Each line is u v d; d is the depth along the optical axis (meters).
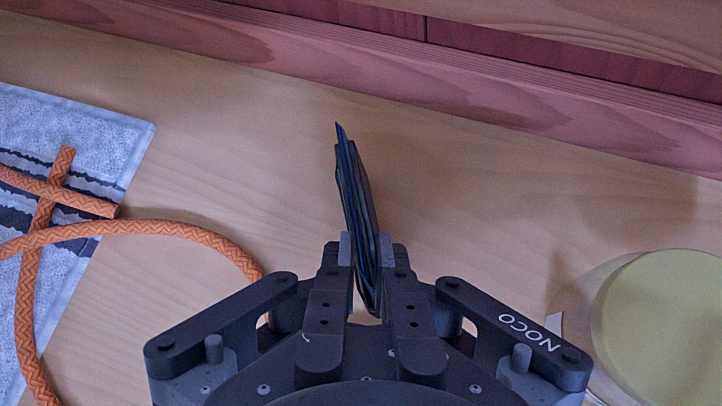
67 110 0.332
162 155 0.312
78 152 0.320
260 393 0.113
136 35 0.336
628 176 0.258
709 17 0.161
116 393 0.269
